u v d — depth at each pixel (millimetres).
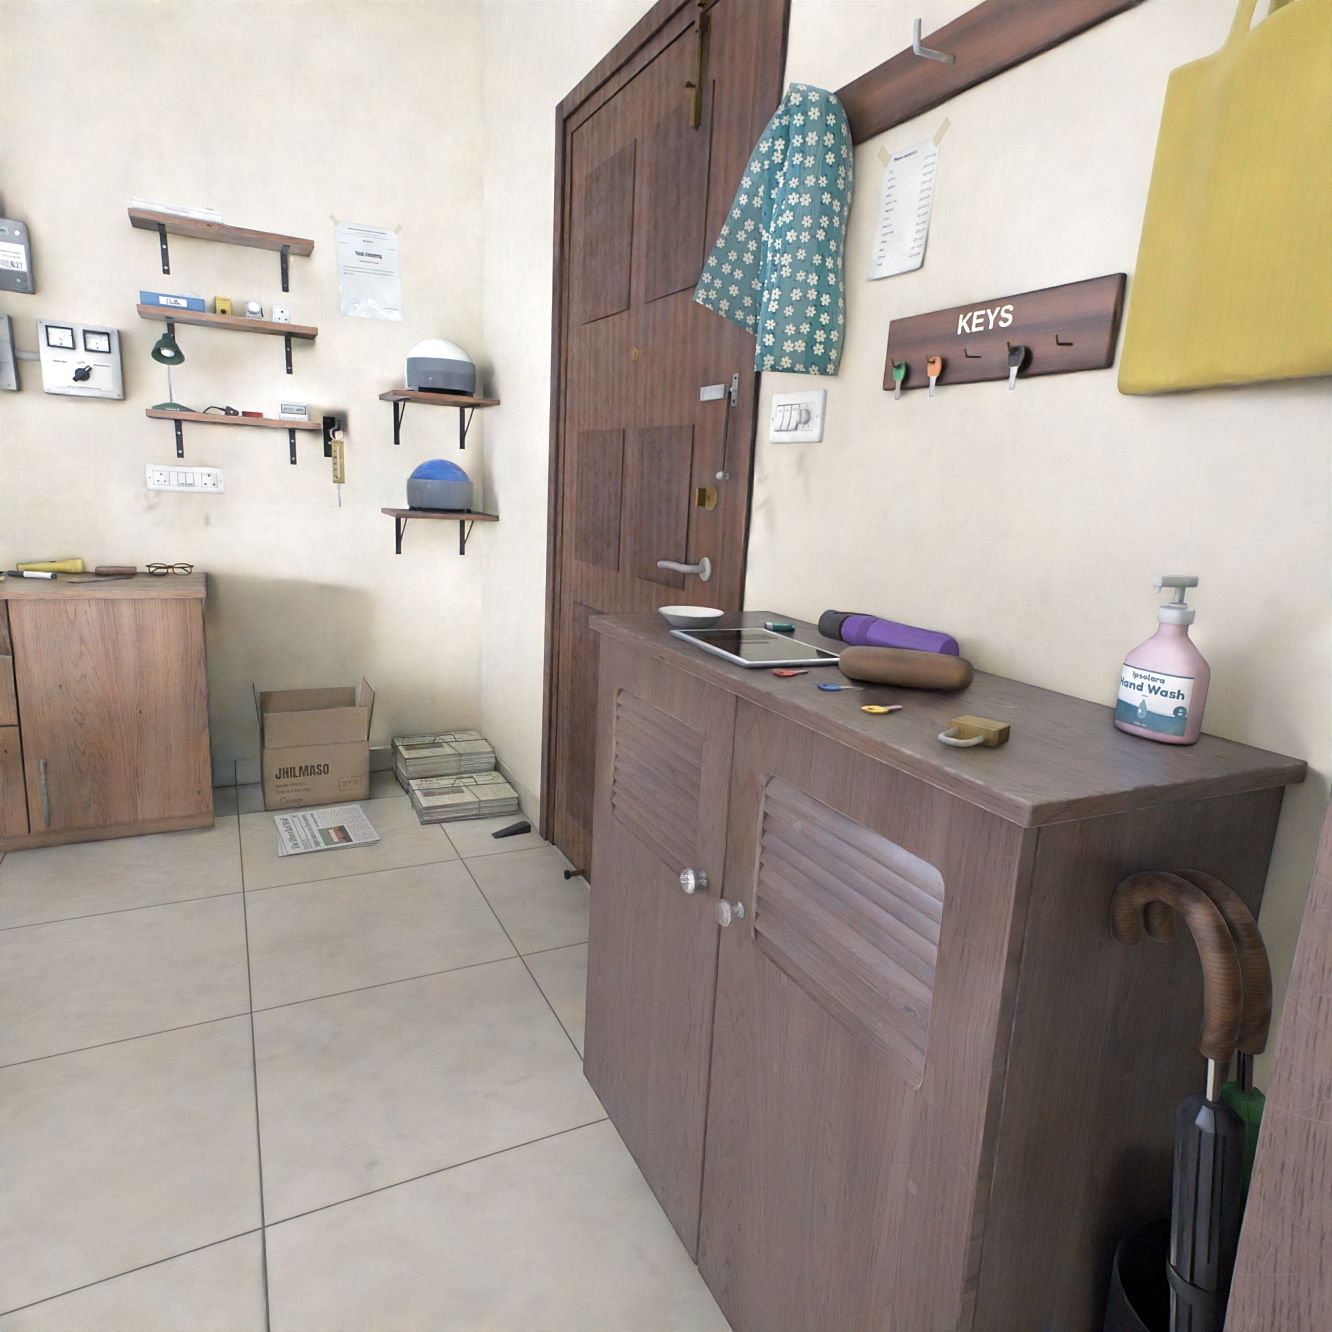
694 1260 1288
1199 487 933
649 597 2125
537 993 2043
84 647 2552
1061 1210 852
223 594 3087
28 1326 1249
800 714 960
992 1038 759
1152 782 760
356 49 2933
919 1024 843
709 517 1847
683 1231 1316
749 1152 1133
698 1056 1247
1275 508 870
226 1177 1498
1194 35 926
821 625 1353
